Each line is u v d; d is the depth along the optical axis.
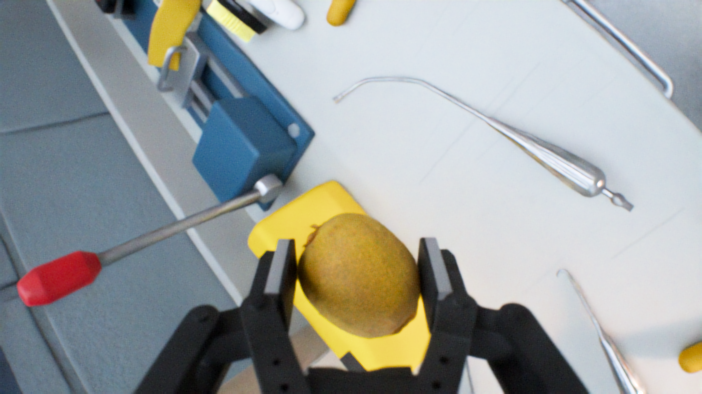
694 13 0.774
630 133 0.273
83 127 0.528
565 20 0.278
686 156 0.254
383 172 0.415
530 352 0.117
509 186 0.342
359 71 0.398
